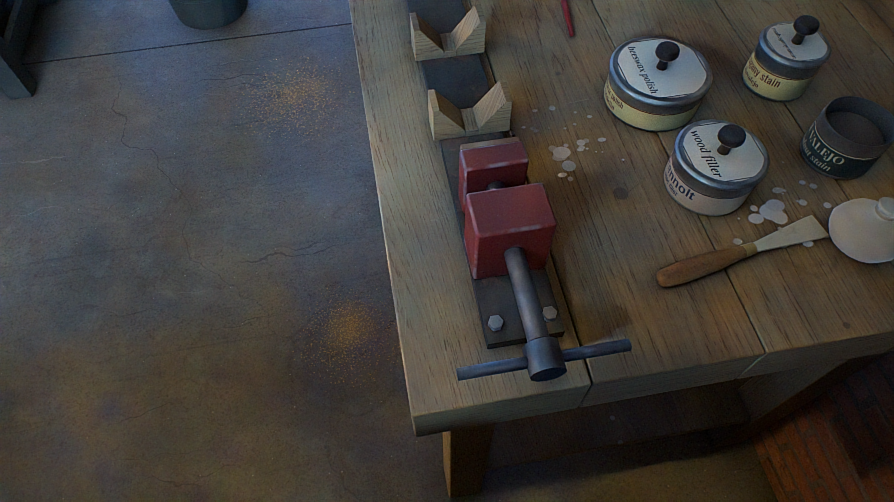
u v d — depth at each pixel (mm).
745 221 516
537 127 577
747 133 510
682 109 548
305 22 1996
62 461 1252
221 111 1783
